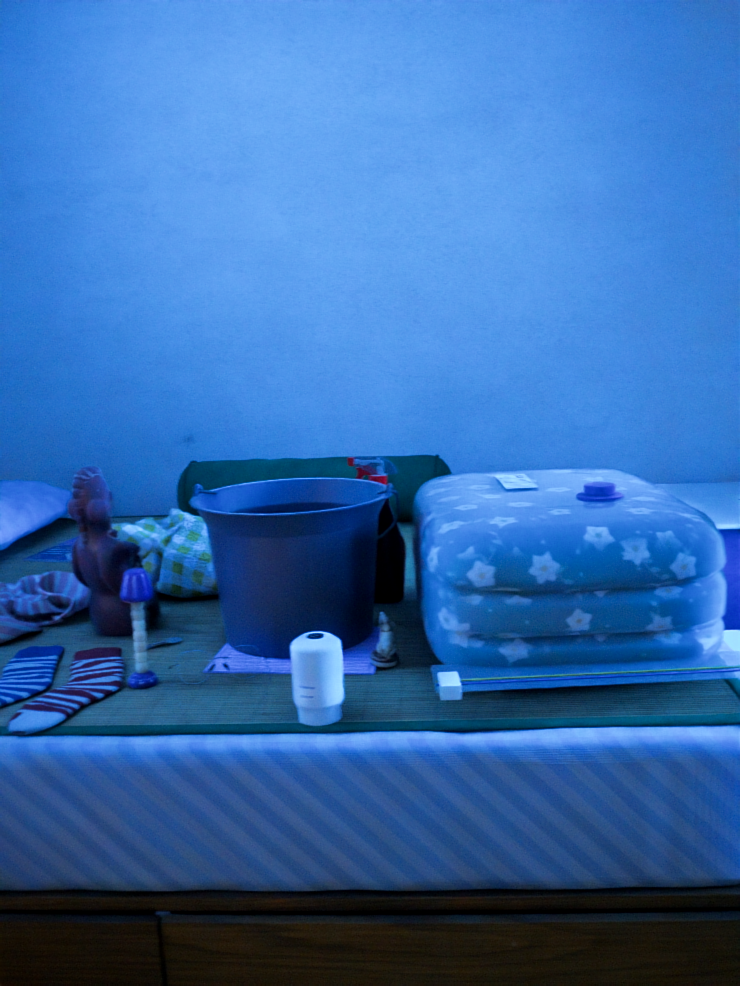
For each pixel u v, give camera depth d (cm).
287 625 142.9
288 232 256.5
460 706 124.8
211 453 268.3
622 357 257.0
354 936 117.7
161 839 119.4
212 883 120.6
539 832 116.2
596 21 242.7
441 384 261.2
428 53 246.5
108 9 249.2
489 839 117.1
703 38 241.9
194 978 120.1
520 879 117.7
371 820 117.4
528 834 116.4
